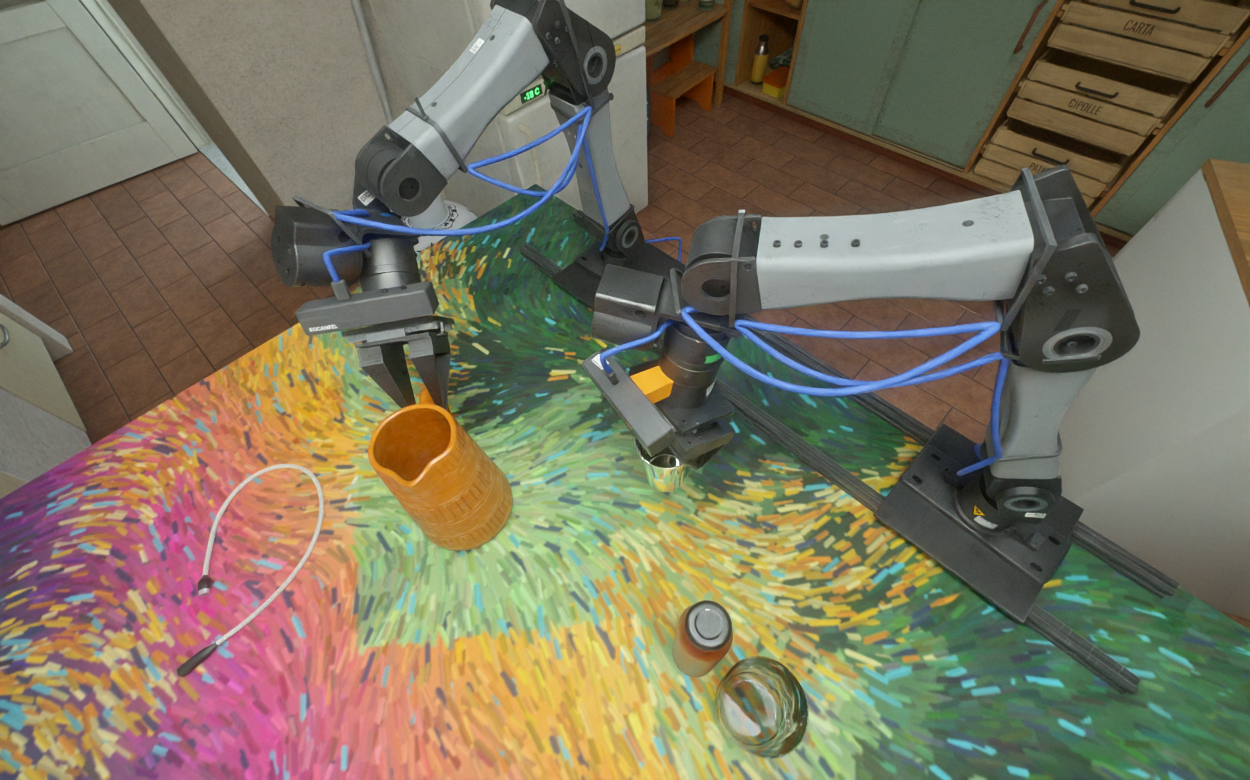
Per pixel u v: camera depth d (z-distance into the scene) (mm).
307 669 604
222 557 683
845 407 774
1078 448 1214
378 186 493
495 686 586
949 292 349
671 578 645
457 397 813
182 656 617
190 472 757
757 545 664
